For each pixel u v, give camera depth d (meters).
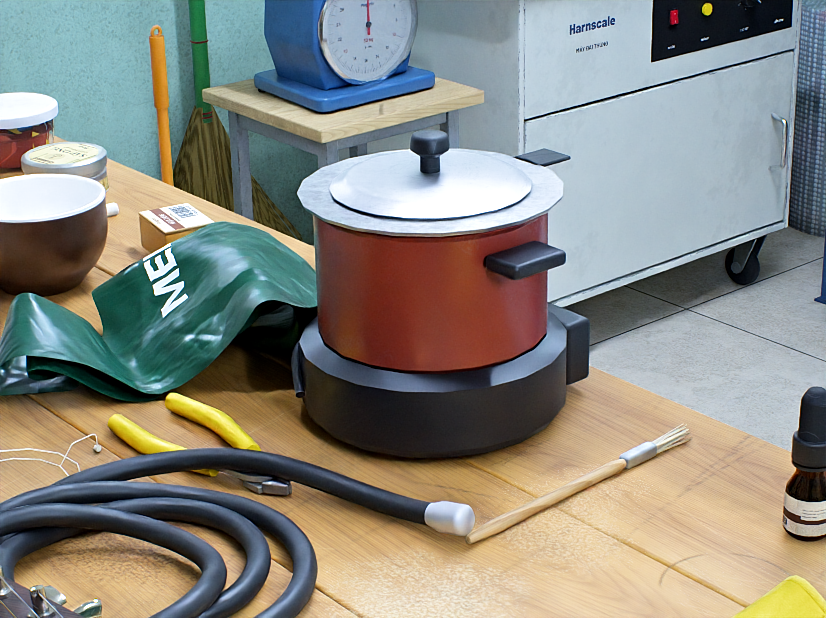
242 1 3.228
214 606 0.854
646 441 1.035
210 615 0.851
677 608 0.865
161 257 1.191
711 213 3.337
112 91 3.104
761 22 3.269
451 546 0.927
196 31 3.101
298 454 1.030
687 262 3.333
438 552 0.921
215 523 0.940
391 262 0.976
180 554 0.910
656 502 0.966
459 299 0.982
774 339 3.311
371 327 0.997
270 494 0.985
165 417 1.081
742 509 0.957
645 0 3.052
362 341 1.004
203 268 1.162
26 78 2.988
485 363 1.002
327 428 1.031
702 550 0.917
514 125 2.949
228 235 1.190
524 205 0.994
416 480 0.997
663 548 0.920
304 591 0.867
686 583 0.887
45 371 1.104
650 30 3.082
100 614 0.719
